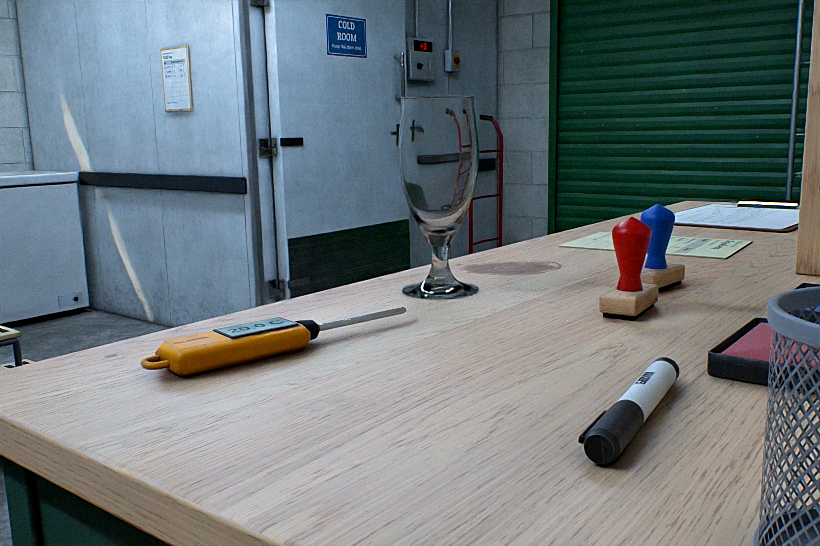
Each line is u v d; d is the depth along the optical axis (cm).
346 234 413.0
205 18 374.1
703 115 444.9
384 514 32.1
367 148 419.7
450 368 51.3
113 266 462.2
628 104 471.4
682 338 57.2
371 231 428.7
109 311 473.3
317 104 387.2
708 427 40.5
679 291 73.2
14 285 436.2
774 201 137.4
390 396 46.1
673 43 449.4
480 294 73.7
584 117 490.3
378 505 32.8
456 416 42.7
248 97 363.4
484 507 32.5
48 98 478.5
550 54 493.5
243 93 365.7
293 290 386.5
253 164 369.6
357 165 414.7
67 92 463.5
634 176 474.7
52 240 450.8
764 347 49.7
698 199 452.4
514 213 539.1
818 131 76.8
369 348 56.3
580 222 501.2
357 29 404.4
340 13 393.6
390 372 50.7
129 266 451.2
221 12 366.2
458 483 34.7
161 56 398.9
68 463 40.3
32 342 408.1
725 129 438.7
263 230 378.9
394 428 41.2
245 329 54.2
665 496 33.1
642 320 62.7
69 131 469.1
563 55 493.5
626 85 470.7
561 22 491.4
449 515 31.9
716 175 444.4
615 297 62.8
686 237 105.8
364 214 423.0
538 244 103.8
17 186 434.1
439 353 54.7
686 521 31.0
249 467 36.8
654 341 56.6
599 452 35.8
